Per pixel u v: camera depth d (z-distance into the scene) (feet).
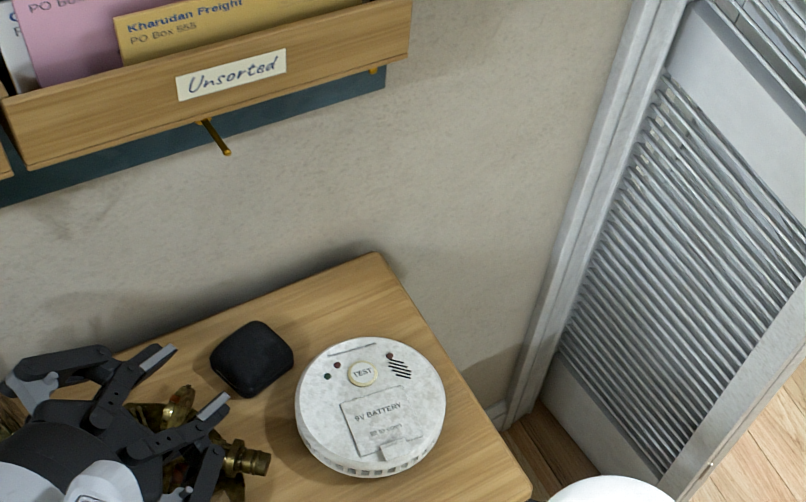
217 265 3.269
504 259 4.513
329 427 3.203
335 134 3.100
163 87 2.306
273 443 3.253
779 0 3.470
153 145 2.622
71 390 3.113
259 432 3.252
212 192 2.971
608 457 6.187
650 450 5.896
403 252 3.923
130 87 2.249
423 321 3.613
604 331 5.530
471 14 3.036
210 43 2.341
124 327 3.234
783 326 4.345
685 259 4.739
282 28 2.391
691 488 5.899
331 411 3.226
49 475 1.851
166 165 2.768
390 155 3.361
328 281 3.541
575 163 4.194
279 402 3.313
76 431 1.951
